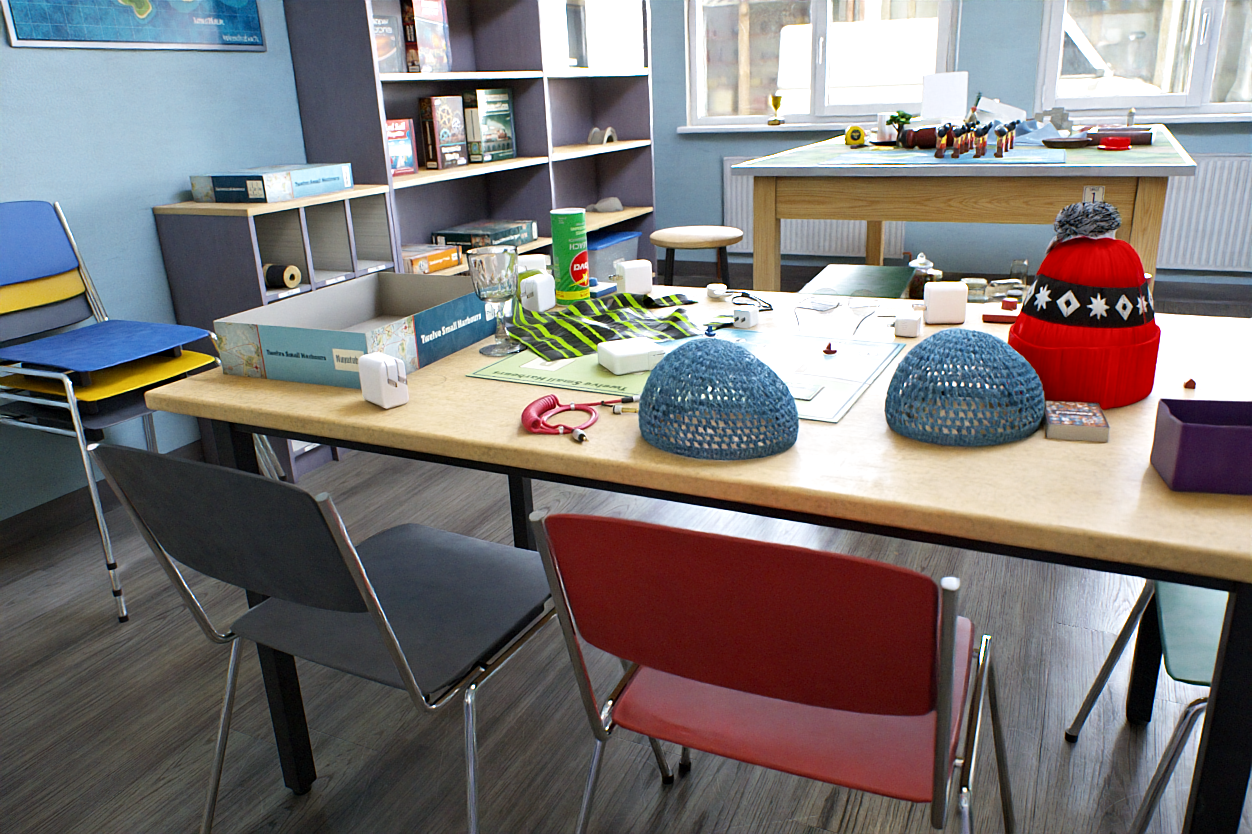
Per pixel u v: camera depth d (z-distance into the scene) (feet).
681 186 18.681
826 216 9.254
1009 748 5.470
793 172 9.056
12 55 7.991
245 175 9.133
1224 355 4.339
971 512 2.912
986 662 3.852
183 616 7.276
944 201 8.728
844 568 2.462
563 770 5.453
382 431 3.895
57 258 8.238
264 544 3.390
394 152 11.425
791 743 3.386
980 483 3.109
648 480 3.387
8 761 5.736
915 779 3.172
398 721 5.944
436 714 5.995
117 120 8.905
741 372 3.425
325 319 5.377
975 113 10.405
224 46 9.829
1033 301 3.794
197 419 10.055
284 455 9.620
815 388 4.082
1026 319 3.812
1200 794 3.030
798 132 17.338
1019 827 4.898
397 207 12.551
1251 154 14.287
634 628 2.973
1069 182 8.225
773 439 3.389
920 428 3.613
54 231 8.255
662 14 17.751
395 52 11.201
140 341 7.682
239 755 5.698
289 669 5.111
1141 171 7.786
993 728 4.314
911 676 2.635
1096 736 5.537
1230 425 3.123
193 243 9.216
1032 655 6.326
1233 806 2.995
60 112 8.411
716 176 18.297
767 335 4.992
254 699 6.226
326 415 4.063
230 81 10.001
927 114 11.739
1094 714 5.725
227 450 4.629
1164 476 3.049
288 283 9.339
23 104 8.116
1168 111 14.878
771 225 9.494
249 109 10.263
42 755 5.776
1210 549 2.635
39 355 7.338
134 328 8.103
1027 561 7.534
